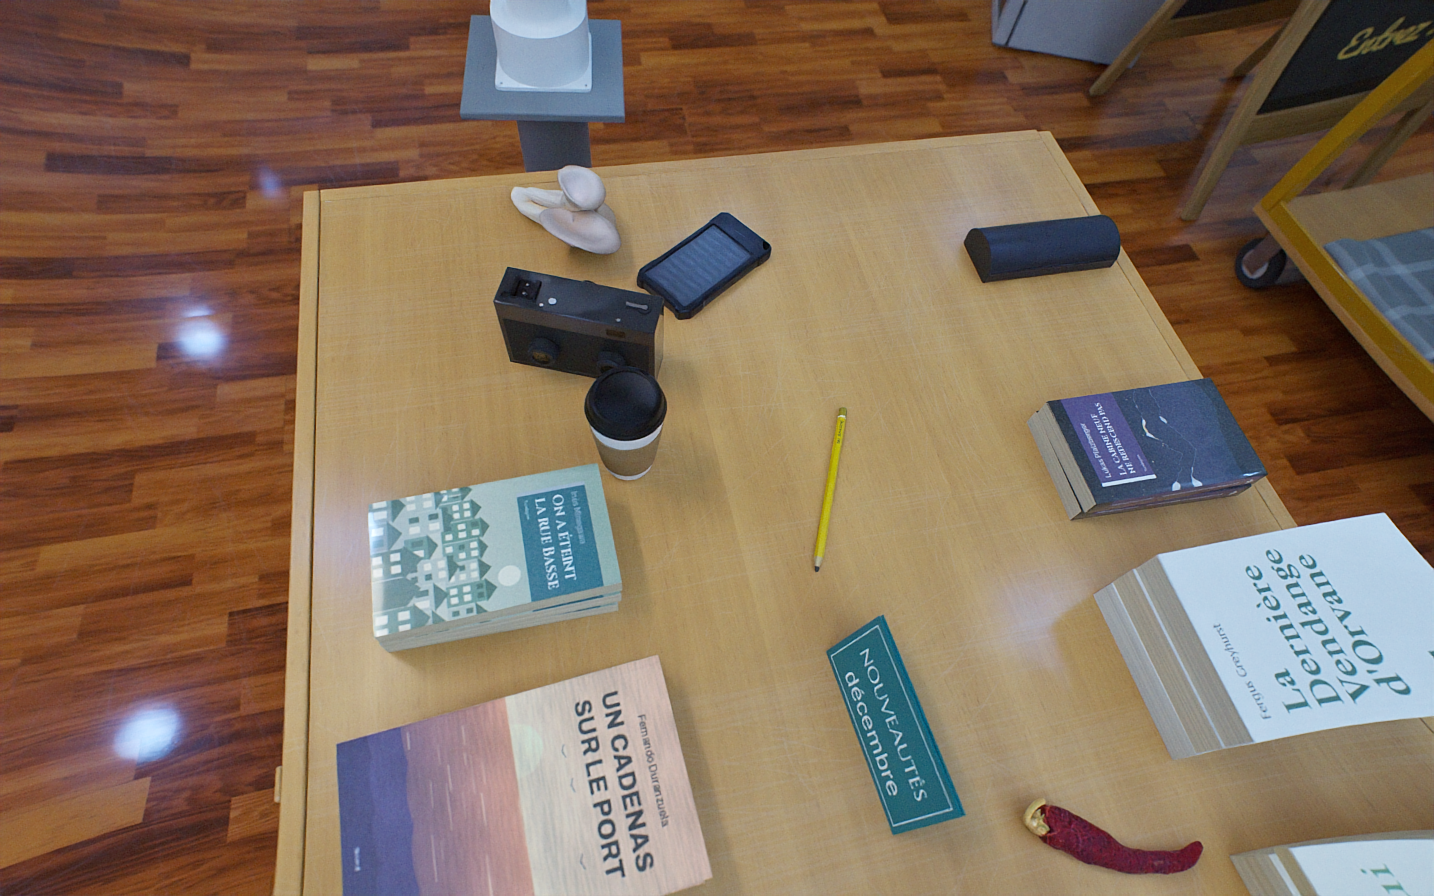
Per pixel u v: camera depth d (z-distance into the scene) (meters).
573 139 1.130
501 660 0.593
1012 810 0.574
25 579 1.374
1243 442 0.707
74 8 2.068
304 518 0.633
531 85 1.029
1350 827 0.594
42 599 1.359
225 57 2.066
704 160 0.885
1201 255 2.049
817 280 0.813
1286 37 1.784
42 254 1.704
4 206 1.753
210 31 2.105
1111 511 0.697
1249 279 1.982
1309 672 0.551
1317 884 0.518
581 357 0.700
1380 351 1.677
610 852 0.497
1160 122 2.313
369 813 0.496
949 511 0.692
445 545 0.577
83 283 1.679
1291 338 1.931
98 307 1.654
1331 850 0.529
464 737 0.523
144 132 1.907
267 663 1.335
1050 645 0.640
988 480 0.712
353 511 0.640
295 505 0.638
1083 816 0.577
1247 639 0.559
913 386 0.757
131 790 1.231
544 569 0.575
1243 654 0.553
